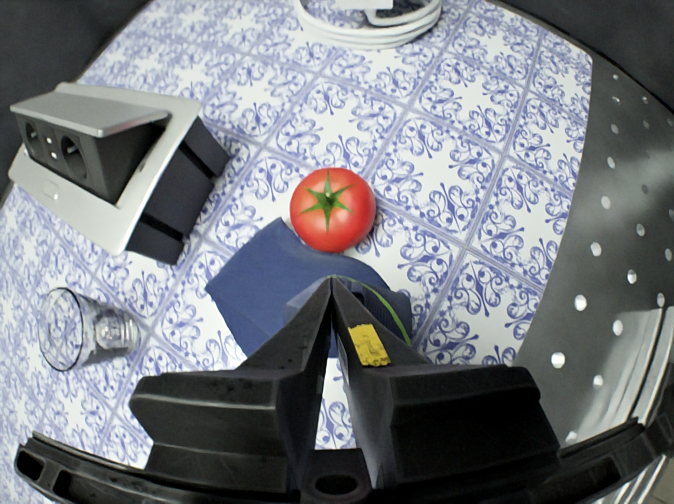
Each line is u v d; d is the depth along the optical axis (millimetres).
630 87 255
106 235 183
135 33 352
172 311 245
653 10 157
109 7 339
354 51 288
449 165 249
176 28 337
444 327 221
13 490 209
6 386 246
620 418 175
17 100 285
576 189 236
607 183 233
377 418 60
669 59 188
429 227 239
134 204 186
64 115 166
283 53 297
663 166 228
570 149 241
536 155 243
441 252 234
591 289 215
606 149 241
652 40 191
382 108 268
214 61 307
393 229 242
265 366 72
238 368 71
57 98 206
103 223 186
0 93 250
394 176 251
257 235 235
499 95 261
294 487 57
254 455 53
